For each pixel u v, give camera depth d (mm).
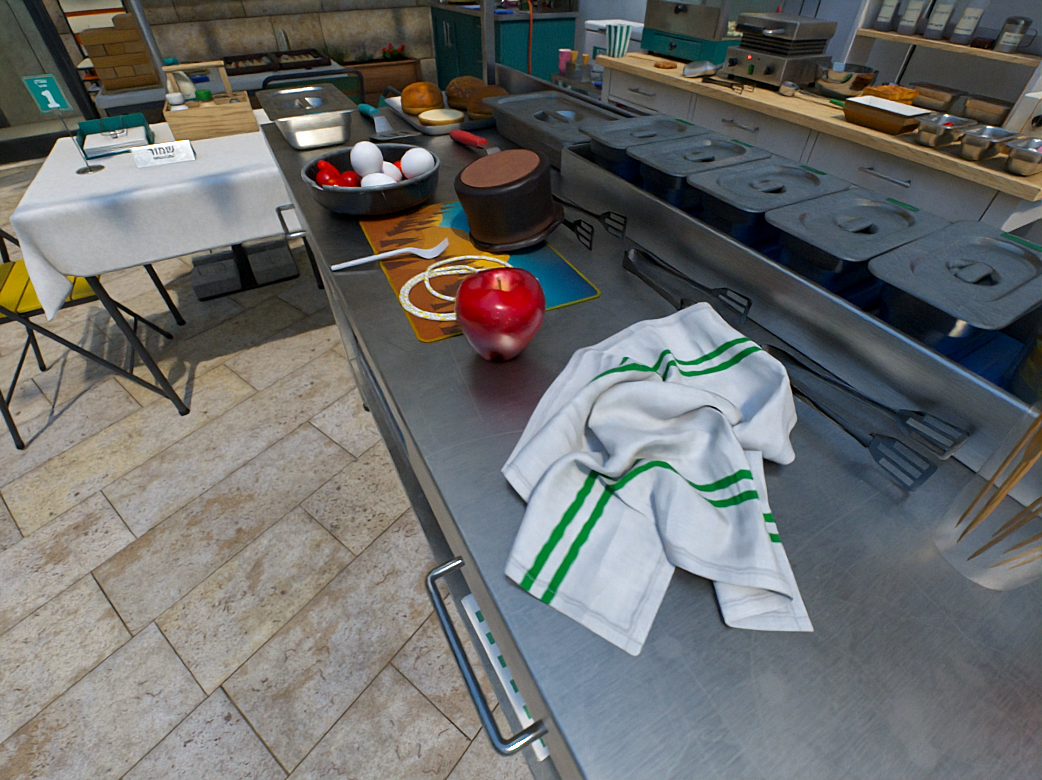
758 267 467
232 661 1059
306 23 3801
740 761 228
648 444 324
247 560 1236
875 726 238
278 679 1034
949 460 365
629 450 317
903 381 381
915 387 374
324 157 713
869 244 419
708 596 288
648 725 240
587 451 368
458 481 349
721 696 249
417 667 1058
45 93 1138
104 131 1451
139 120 1482
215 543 1269
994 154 1226
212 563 1228
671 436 333
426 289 534
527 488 334
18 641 1072
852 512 331
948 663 259
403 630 1116
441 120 968
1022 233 1649
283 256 2251
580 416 352
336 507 1356
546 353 456
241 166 1284
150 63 2002
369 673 1048
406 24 4142
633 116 827
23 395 1672
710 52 2005
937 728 237
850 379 422
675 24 2101
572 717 242
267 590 1179
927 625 275
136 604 1145
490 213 551
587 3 3157
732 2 2295
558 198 691
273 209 1314
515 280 405
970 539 316
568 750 233
